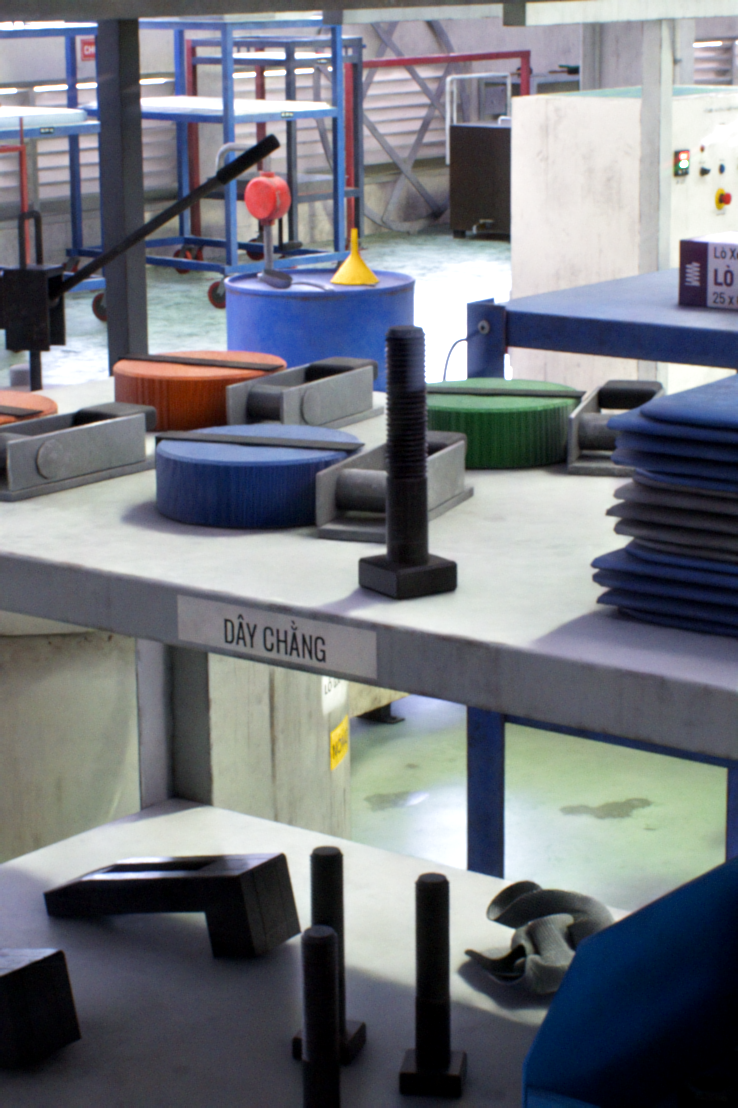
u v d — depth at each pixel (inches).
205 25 529.78
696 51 802.61
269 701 171.04
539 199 306.74
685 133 302.57
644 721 42.51
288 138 579.39
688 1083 53.85
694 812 222.02
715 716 41.63
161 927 66.67
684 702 41.95
